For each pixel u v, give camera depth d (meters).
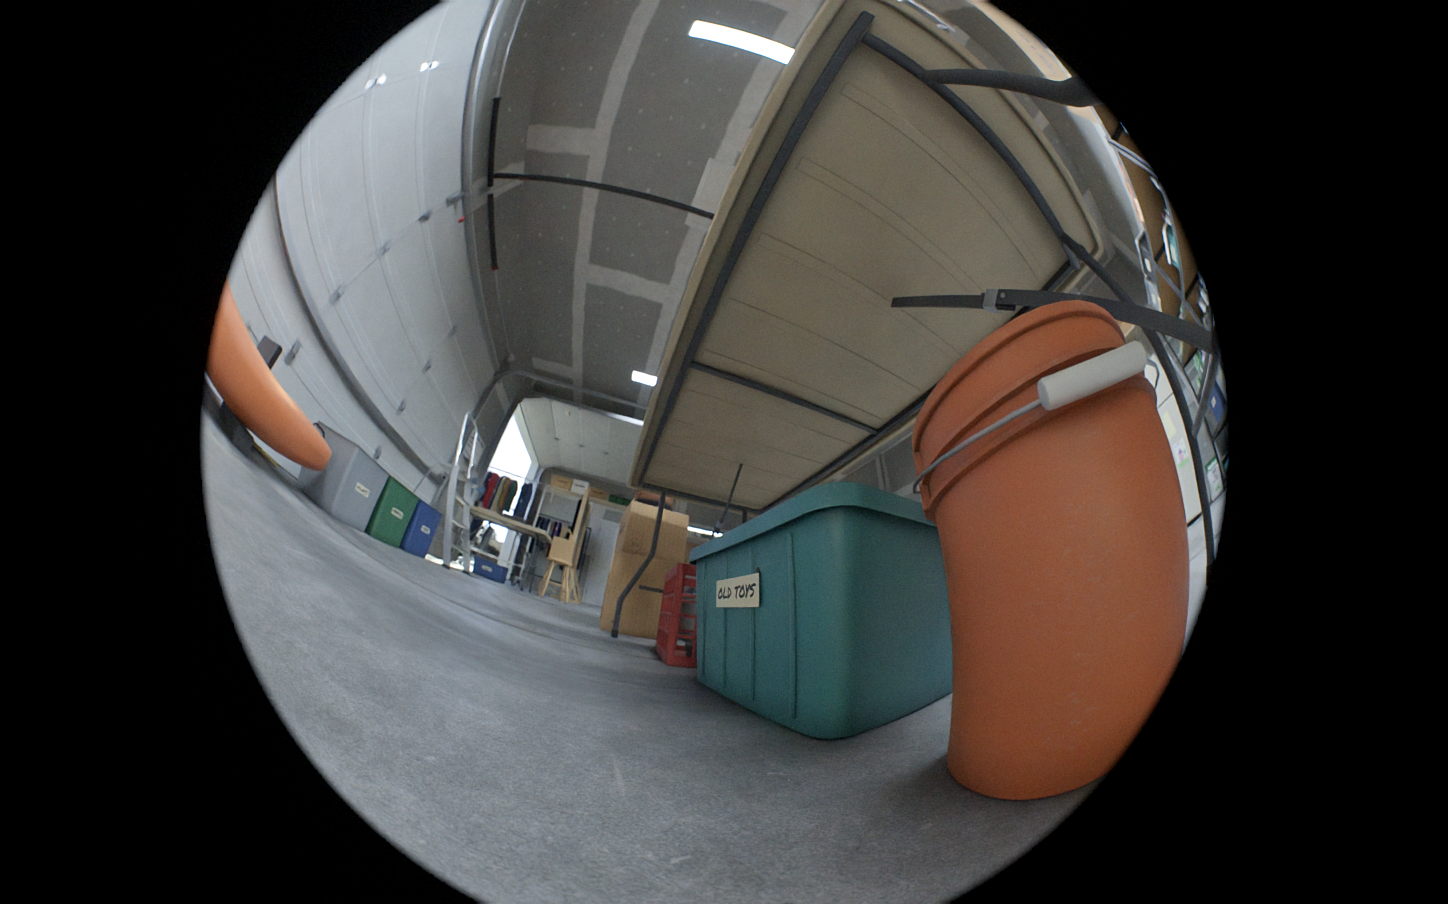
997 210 0.303
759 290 0.586
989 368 0.153
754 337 0.693
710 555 0.602
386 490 1.034
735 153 2.076
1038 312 0.118
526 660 0.372
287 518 0.178
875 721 0.230
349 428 1.129
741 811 0.100
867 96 0.228
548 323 4.027
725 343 0.718
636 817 0.083
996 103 0.129
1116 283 0.143
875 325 0.609
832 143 0.317
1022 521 0.115
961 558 0.164
